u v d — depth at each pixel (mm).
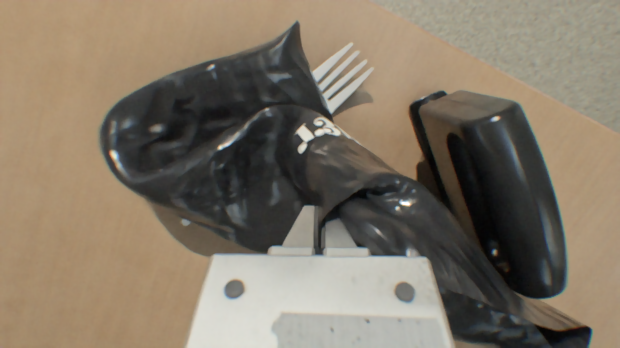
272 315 94
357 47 257
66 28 261
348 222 141
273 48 226
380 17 250
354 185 150
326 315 93
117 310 338
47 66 270
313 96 242
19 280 332
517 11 903
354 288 100
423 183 287
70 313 341
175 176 227
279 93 236
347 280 102
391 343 87
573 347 203
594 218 290
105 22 259
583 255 300
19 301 339
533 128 270
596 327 322
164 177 228
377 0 908
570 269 305
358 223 137
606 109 967
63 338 351
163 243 314
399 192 158
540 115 266
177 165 231
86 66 269
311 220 153
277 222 272
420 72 261
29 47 267
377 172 159
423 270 105
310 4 250
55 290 334
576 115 265
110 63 268
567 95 960
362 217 137
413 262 107
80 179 298
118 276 326
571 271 305
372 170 164
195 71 239
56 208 307
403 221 150
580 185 282
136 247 316
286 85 234
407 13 914
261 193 263
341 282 102
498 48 931
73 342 352
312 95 242
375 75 263
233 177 244
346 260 108
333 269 105
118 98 276
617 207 286
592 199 285
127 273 325
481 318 186
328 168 163
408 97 266
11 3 258
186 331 342
